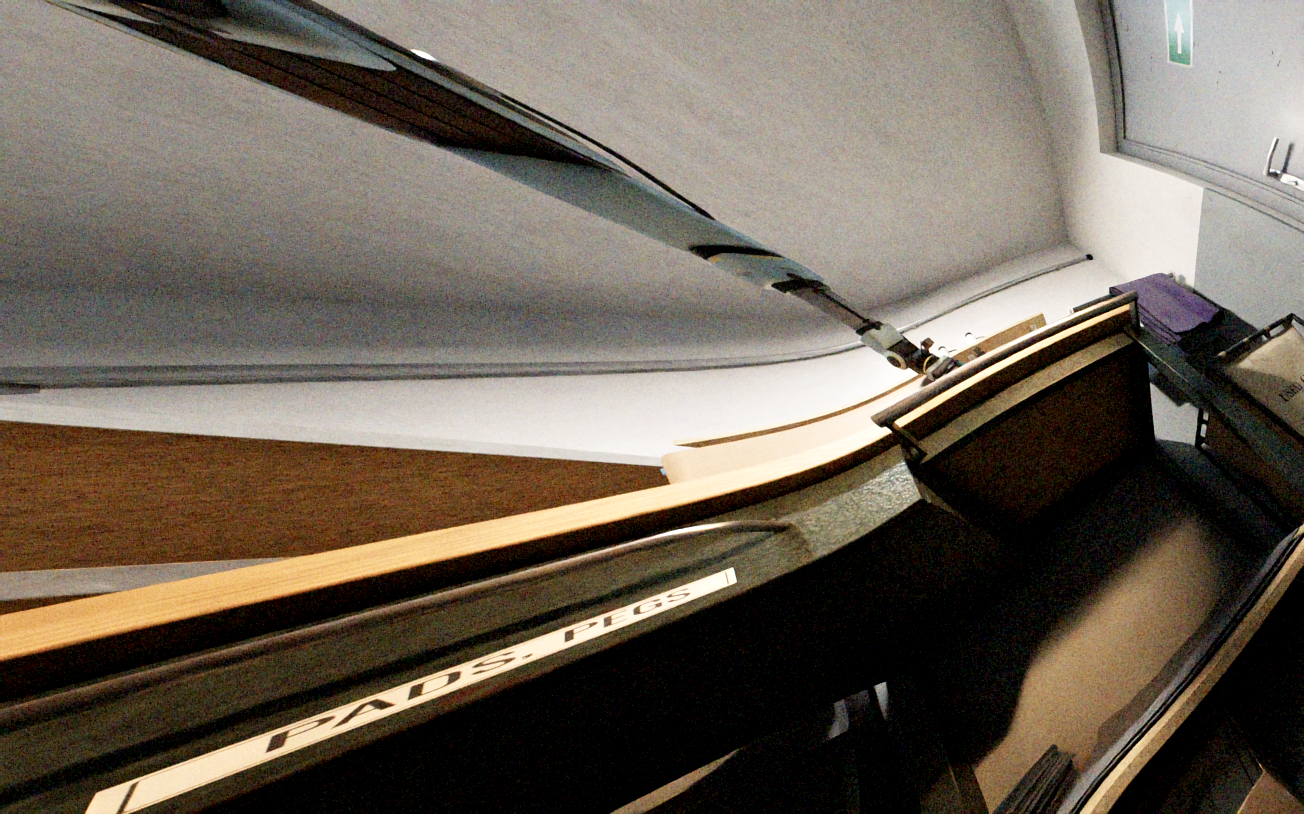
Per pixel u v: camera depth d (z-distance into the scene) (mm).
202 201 777
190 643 230
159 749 213
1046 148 1325
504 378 786
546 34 767
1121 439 930
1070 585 791
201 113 746
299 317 812
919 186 1067
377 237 817
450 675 223
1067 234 1829
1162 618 801
